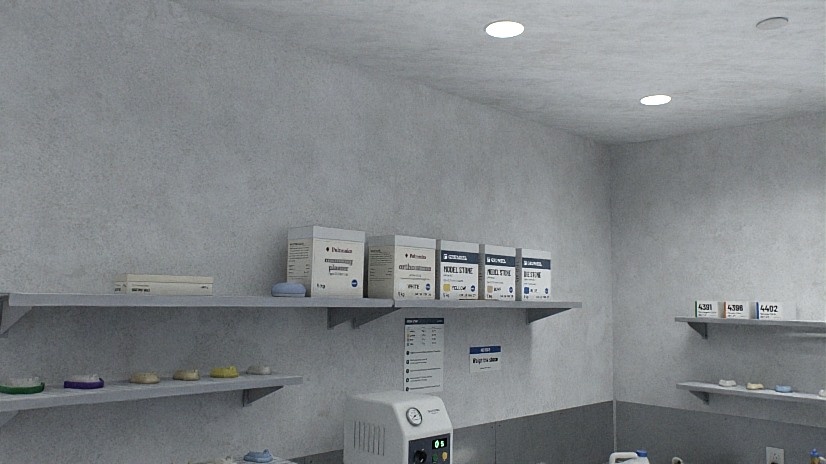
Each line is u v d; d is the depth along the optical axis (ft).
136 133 5.999
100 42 5.827
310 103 7.363
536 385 9.937
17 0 5.392
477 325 9.088
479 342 9.096
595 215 11.402
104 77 5.833
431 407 6.720
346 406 6.913
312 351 7.180
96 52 5.799
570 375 10.578
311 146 7.336
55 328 5.439
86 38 5.747
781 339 9.671
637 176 11.472
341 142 7.634
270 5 6.349
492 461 9.110
